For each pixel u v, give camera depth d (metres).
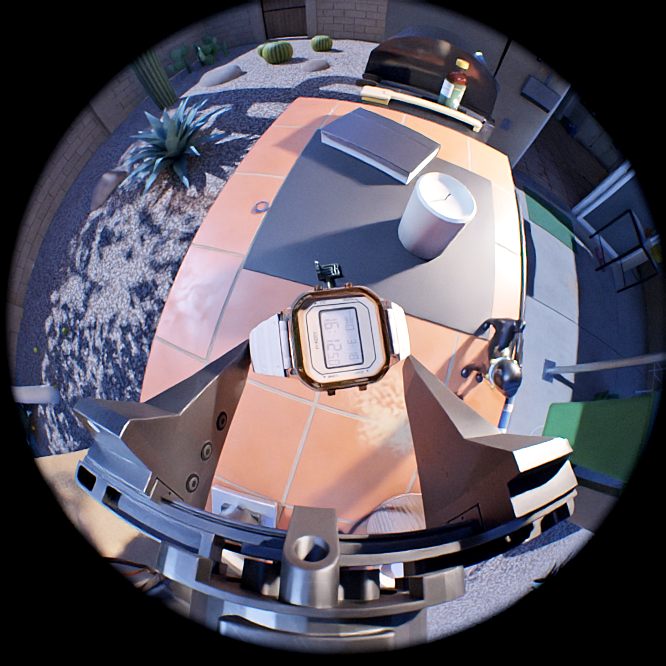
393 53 0.385
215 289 0.314
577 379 1.154
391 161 0.321
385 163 0.333
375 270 0.318
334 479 0.269
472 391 0.291
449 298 0.313
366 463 0.274
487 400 0.288
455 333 0.305
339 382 0.083
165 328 0.303
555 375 1.165
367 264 0.320
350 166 0.354
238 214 0.337
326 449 0.277
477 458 0.055
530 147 1.621
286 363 0.085
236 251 0.325
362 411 0.287
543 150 1.644
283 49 1.667
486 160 0.375
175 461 0.056
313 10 1.512
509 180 0.367
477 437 0.062
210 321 0.306
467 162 0.369
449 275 0.319
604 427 0.572
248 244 0.327
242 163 0.360
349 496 0.264
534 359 1.188
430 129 0.387
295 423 0.283
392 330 0.092
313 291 0.088
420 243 0.289
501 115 0.994
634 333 1.223
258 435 0.279
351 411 0.287
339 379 0.085
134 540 0.173
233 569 0.122
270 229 0.330
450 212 0.234
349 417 0.285
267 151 0.366
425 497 0.078
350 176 0.350
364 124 0.340
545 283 1.286
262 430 0.281
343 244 0.325
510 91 0.748
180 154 1.382
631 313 1.269
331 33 2.160
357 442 0.279
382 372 0.086
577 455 0.690
